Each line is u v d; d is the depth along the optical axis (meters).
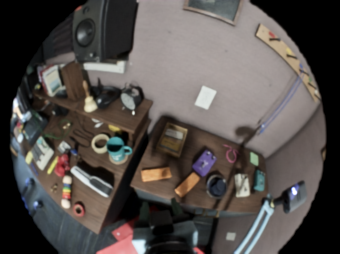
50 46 0.306
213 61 0.374
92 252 0.554
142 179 0.439
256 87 0.379
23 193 0.411
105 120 0.472
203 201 0.427
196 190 0.453
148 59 0.439
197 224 0.986
